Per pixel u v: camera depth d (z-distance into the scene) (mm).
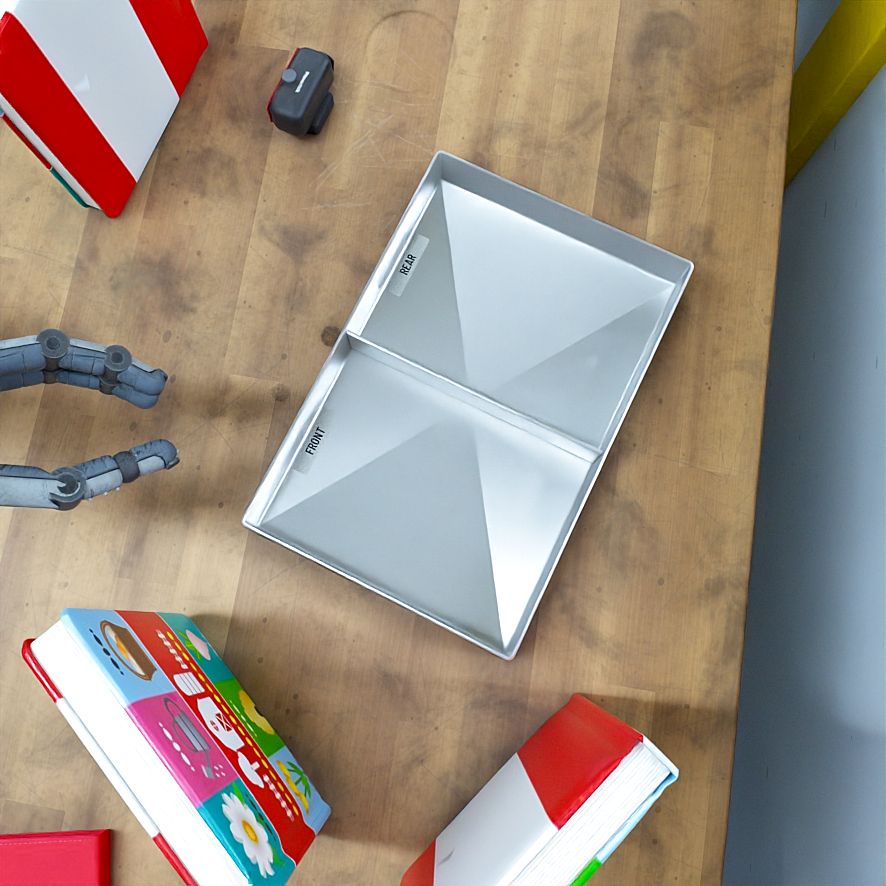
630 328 640
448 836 541
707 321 645
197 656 548
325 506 618
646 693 595
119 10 562
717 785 583
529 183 669
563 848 389
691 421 631
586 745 449
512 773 534
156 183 673
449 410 630
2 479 460
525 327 642
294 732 593
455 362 637
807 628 758
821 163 895
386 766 588
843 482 731
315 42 695
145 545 619
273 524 616
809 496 797
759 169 668
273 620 608
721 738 589
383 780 587
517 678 598
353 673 600
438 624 566
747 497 620
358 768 588
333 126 680
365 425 629
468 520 615
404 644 603
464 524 614
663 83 683
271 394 639
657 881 572
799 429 846
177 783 394
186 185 672
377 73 689
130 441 634
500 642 598
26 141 566
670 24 693
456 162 632
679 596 607
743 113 677
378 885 574
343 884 574
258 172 674
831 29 853
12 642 608
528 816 425
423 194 639
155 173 675
